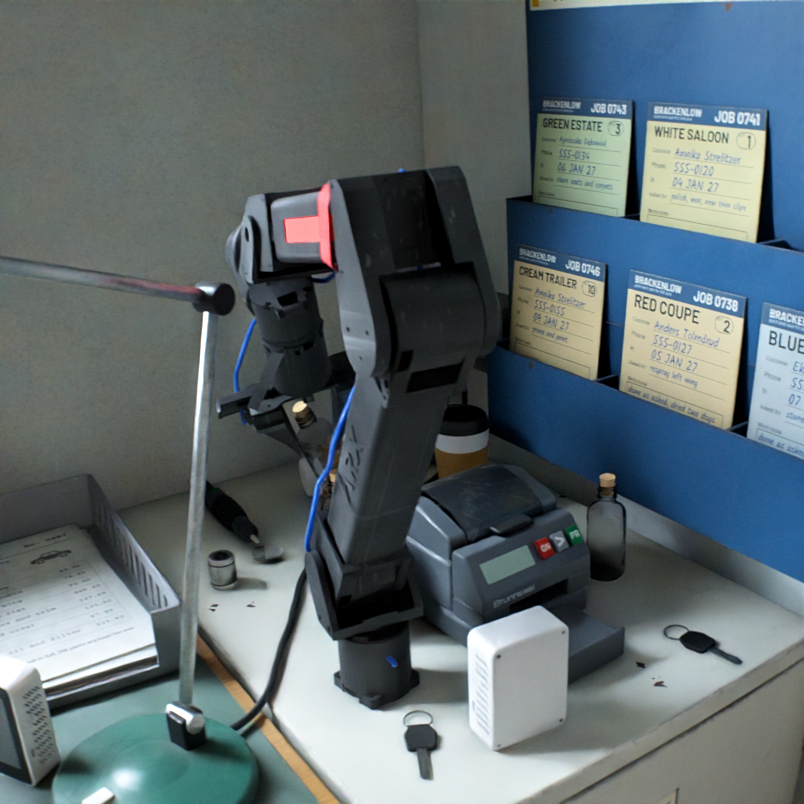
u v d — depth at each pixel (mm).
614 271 997
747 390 876
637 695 801
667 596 943
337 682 839
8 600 968
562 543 892
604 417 1005
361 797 709
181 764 711
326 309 1300
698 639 861
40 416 1131
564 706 767
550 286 1080
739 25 833
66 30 1038
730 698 807
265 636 923
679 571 986
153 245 1156
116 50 1074
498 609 851
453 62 1222
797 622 878
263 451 1301
